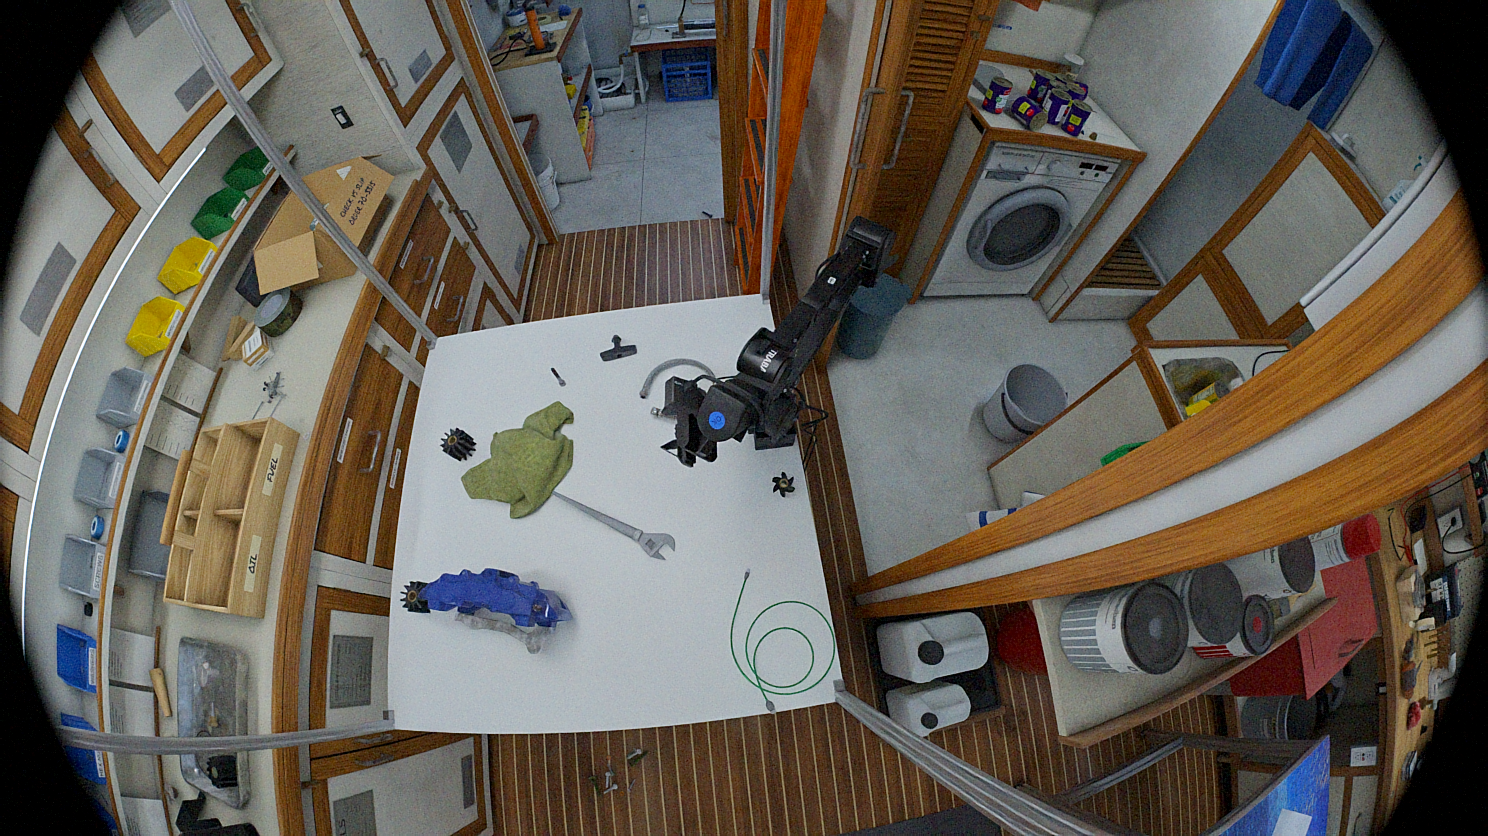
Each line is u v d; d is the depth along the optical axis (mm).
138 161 391
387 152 1074
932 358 1927
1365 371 144
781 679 775
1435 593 488
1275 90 758
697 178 2446
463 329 1431
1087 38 1344
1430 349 96
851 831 1181
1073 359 1942
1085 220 1636
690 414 682
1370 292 132
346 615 799
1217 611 397
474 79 1396
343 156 1037
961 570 748
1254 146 1218
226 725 507
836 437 1762
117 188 357
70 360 312
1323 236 920
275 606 621
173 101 431
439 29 1135
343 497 847
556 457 915
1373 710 662
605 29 2679
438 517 892
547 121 2080
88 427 455
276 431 707
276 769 480
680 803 1221
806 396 1839
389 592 952
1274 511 218
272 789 475
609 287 2086
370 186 955
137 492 589
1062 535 484
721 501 918
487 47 1859
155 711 470
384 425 1013
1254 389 233
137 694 445
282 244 809
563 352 1072
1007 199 1502
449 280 1347
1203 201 1590
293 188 599
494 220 1678
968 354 1939
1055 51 1435
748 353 628
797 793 1238
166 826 347
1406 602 527
